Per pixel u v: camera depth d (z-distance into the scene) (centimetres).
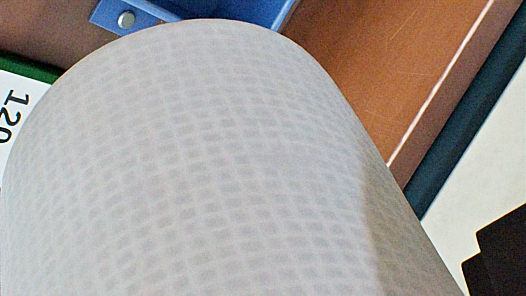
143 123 9.6
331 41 44.6
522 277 6.3
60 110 10.5
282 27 46.6
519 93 38.1
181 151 9.1
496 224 6.9
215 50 10.6
